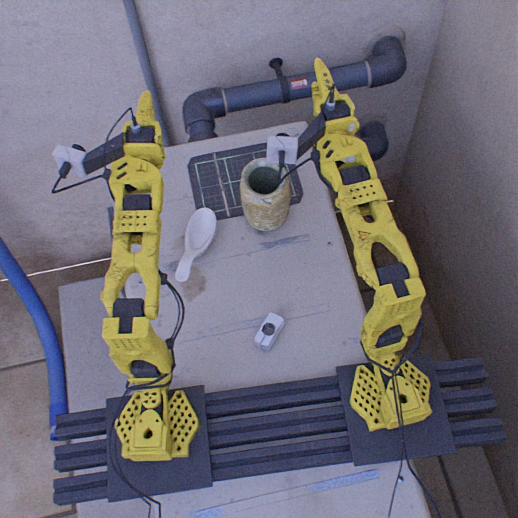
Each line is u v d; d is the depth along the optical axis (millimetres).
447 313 1878
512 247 1392
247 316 1086
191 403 990
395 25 1493
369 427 957
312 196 1181
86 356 1860
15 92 1426
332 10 1416
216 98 1436
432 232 1857
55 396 1871
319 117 871
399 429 887
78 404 1803
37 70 1387
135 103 1528
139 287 1113
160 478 946
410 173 1939
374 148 1721
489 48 1316
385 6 1440
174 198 1184
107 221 1920
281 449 965
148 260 821
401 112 1773
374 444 959
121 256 824
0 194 1711
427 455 952
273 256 1132
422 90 1712
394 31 1496
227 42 1429
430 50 1590
